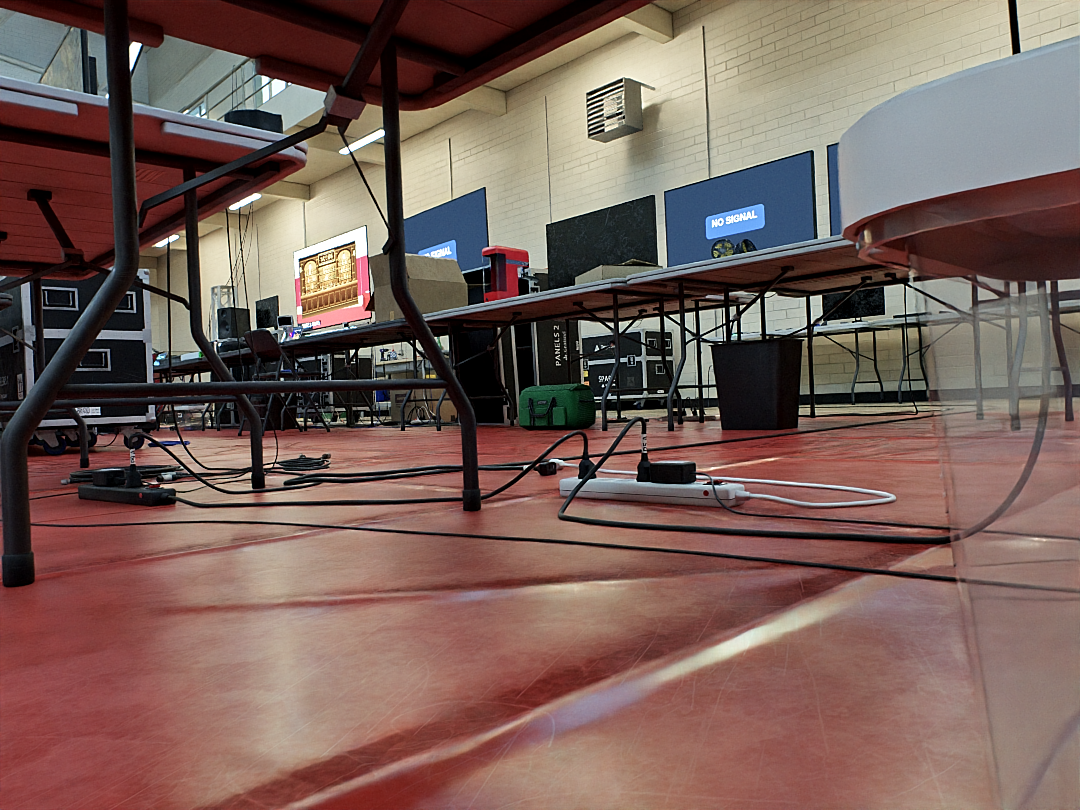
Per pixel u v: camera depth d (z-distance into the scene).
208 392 0.971
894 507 1.098
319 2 1.070
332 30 1.102
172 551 0.996
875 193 0.271
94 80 1.971
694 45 9.219
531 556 0.865
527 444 3.064
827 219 8.124
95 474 1.659
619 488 1.293
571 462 2.111
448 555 0.891
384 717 0.435
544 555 0.867
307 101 11.370
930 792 0.330
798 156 4.164
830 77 8.049
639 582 0.723
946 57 7.250
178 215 2.136
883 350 7.756
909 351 7.578
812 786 0.339
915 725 0.395
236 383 0.996
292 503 1.429
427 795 0.346
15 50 20.439
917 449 2.045
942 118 0.248
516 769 0.367
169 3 1.056
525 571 0.790
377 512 1.280
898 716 0.407
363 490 1.629
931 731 0.388
